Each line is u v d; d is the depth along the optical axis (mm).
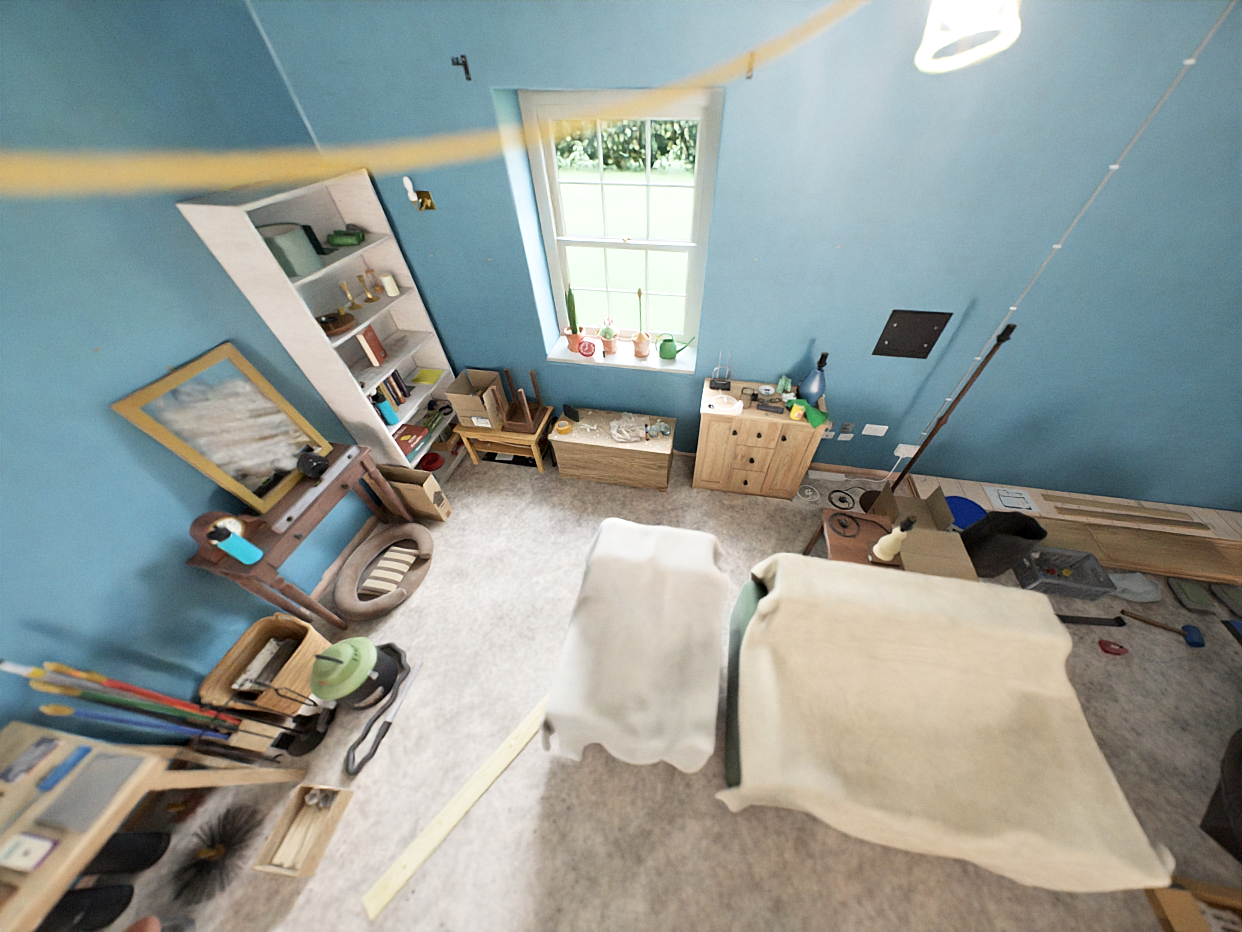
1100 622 2355
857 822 1462
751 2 1524
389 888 1635
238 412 1898
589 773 1892
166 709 1636
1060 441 2638
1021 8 1427
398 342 2709
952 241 1951
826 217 1971
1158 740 1966
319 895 1634
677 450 3349
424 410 3092
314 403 2319
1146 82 1498
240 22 1779
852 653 1666
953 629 1527
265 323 2016
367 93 1950
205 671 1957
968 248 1960
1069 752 1439
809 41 1568
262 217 1928
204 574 1899
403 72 1866
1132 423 2461
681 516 2929
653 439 2834
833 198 1912
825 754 1538
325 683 1871
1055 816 1359
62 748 1322
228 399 1860
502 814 1795
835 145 1773
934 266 2041
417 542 2676
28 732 1355
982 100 1600
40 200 1326
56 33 1321
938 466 2971
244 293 1903
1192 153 1607
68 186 1377
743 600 1882
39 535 1409
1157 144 1605
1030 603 1574
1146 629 2334
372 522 2855
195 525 1746
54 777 1249
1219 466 2567
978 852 1414
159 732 1814
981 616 1536
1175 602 2445
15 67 1256
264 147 1921
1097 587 2336
